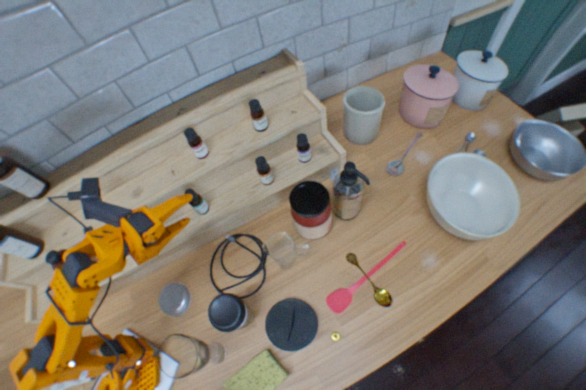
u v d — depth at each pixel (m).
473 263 0.510
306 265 0.557
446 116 0.708
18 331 0.544
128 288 0.572
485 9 0.769
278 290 0.538
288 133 0.572
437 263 0.522
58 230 0.513
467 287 0.489
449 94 0.592
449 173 0.586
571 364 1.038
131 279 0.559
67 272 0.267
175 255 0.575
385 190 0.619
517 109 0.694
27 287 0.507
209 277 0.567
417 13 0.679
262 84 0.545
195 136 0.505
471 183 0.578
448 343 1.163
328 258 0.559
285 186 0.577
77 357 0.318
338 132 0.720
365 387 1.123
